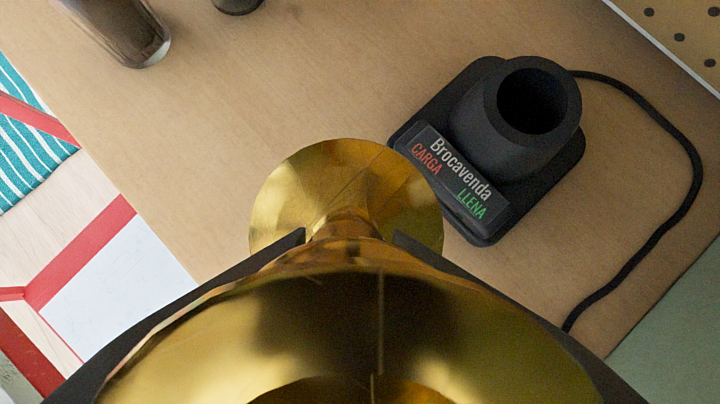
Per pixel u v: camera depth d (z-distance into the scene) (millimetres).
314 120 283
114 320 891
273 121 283
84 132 284
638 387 214
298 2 299
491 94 214
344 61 291
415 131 249
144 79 290
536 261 264
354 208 153
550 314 258
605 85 285
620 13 295
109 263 913
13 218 1192
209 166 278
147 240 921
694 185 267
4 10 302
